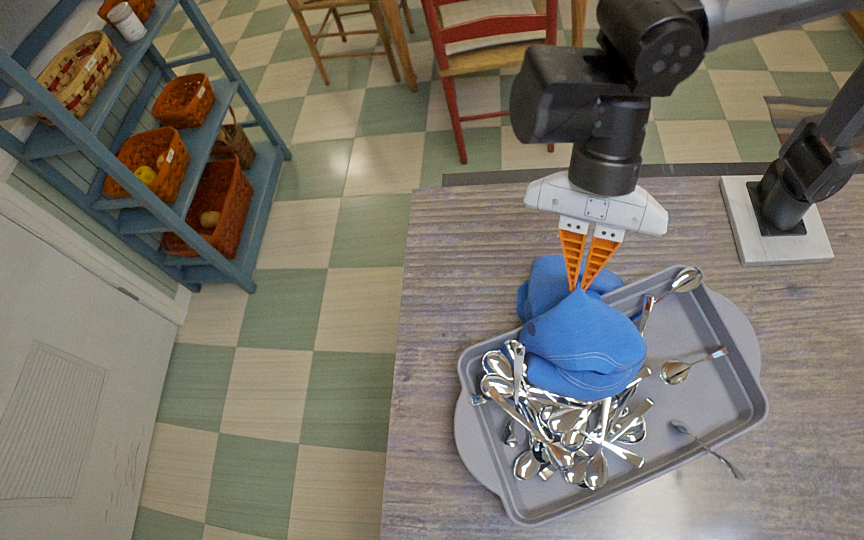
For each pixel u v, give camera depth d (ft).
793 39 5.977
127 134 4.455
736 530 1.537
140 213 4.367
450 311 2.238
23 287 3.350
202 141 4.690
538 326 1.716
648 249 2.199
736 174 2.311
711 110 5.581
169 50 8.910
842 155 1.525
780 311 1.915
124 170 3.473
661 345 1.949
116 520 4.054
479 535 1.737
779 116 5.323
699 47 0.951
